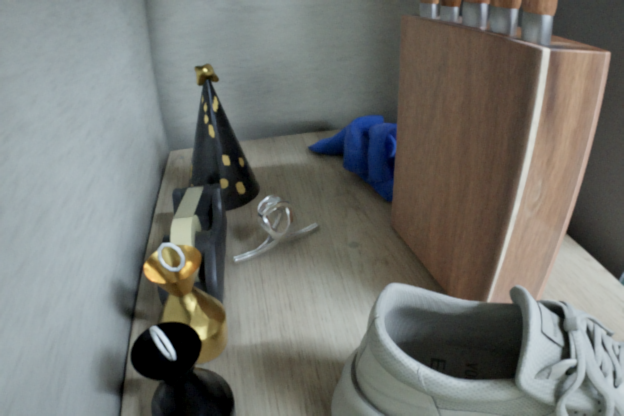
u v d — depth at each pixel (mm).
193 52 625
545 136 234
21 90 189
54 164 231
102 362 252
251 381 283
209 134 475
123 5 428
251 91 683
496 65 240
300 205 507
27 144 195
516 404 178
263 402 267
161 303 336
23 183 187
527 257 292
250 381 283
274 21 632
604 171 399
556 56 207
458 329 241
